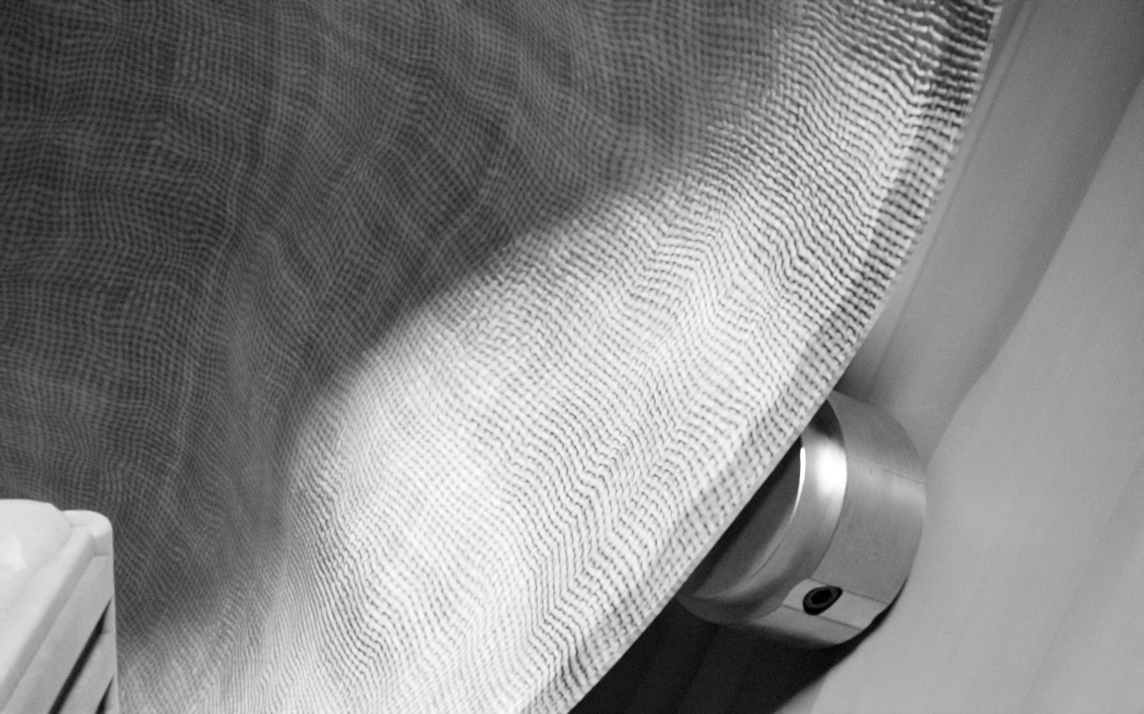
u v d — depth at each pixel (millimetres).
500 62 271
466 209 277
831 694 244
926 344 247
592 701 269
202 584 325
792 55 235
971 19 215
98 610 139
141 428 333
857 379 253
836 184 233
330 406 288
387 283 284
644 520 240
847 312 227
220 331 319
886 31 224
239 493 316
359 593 273
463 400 269
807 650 248
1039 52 247
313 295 295
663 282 254
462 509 265
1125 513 224
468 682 252
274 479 301
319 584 283
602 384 256
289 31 297
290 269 299
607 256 261
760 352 236
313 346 293
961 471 240
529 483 260
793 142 238
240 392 311
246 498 314
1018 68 248
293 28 296
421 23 279
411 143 286
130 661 334
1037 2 249
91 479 342
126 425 333
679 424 242
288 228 302
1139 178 233
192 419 327
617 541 243
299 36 297
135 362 327
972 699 231
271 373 300
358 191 292
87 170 319
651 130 254
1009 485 235
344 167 295
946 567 238
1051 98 244
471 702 249
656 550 237
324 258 294
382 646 268
